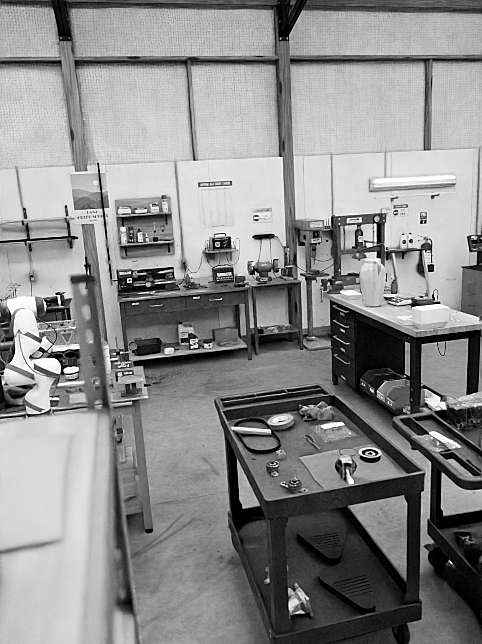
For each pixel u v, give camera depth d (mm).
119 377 3080
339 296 5159
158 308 6147
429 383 5423
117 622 892
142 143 6511
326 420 2809
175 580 2829
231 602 2652
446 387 5289
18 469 614
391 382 4645
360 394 5242
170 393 5579
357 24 6771
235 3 6296
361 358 4941
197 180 6616
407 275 7523
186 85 6484
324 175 6961
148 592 2754
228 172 6680
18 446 684
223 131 6674
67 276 6506
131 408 3044
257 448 2544
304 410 2850
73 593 446
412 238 7308
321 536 2776
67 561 487
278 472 2313
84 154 6269
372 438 2547
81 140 6231
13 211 6224
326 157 6918
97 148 6409
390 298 4821
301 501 2020
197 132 6618
